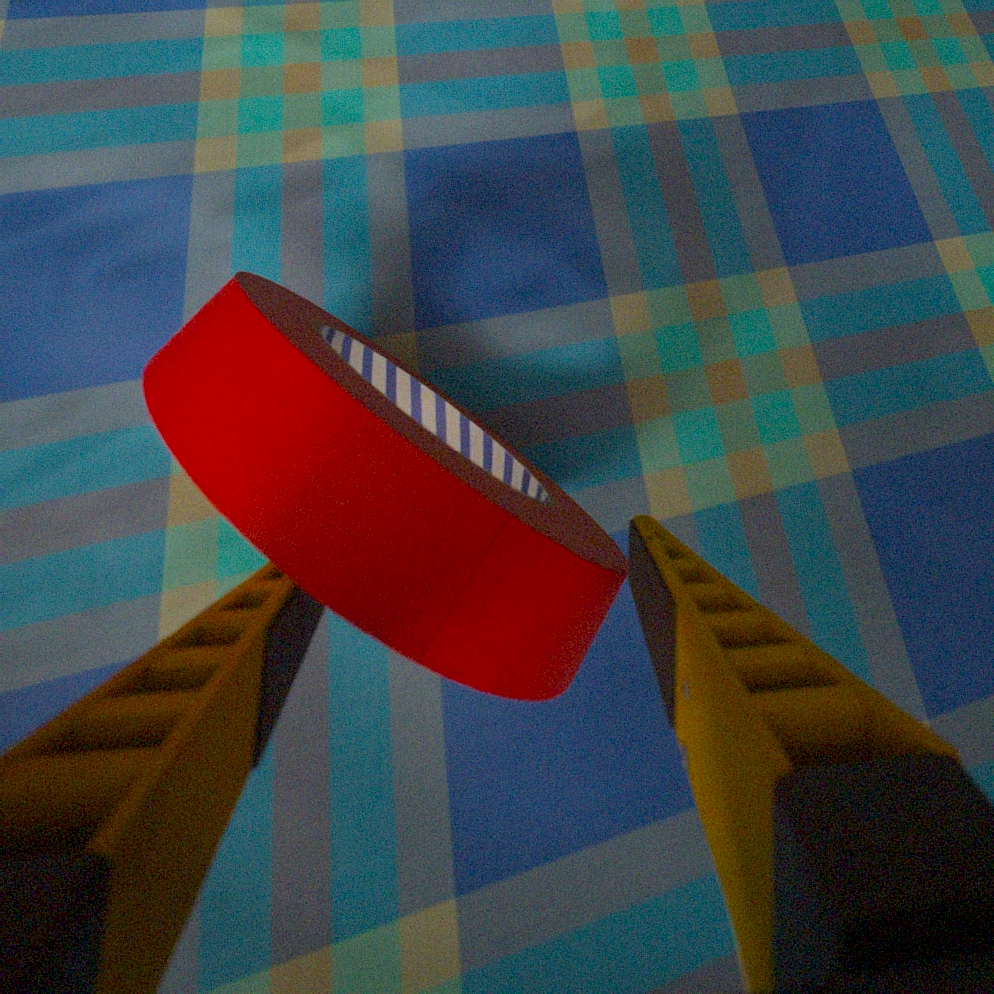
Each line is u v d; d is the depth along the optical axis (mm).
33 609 169
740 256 246
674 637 89
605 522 199
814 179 266
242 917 152
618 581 117
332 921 154
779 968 55
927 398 233
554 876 163
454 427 182
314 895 155
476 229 233
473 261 228
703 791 76
